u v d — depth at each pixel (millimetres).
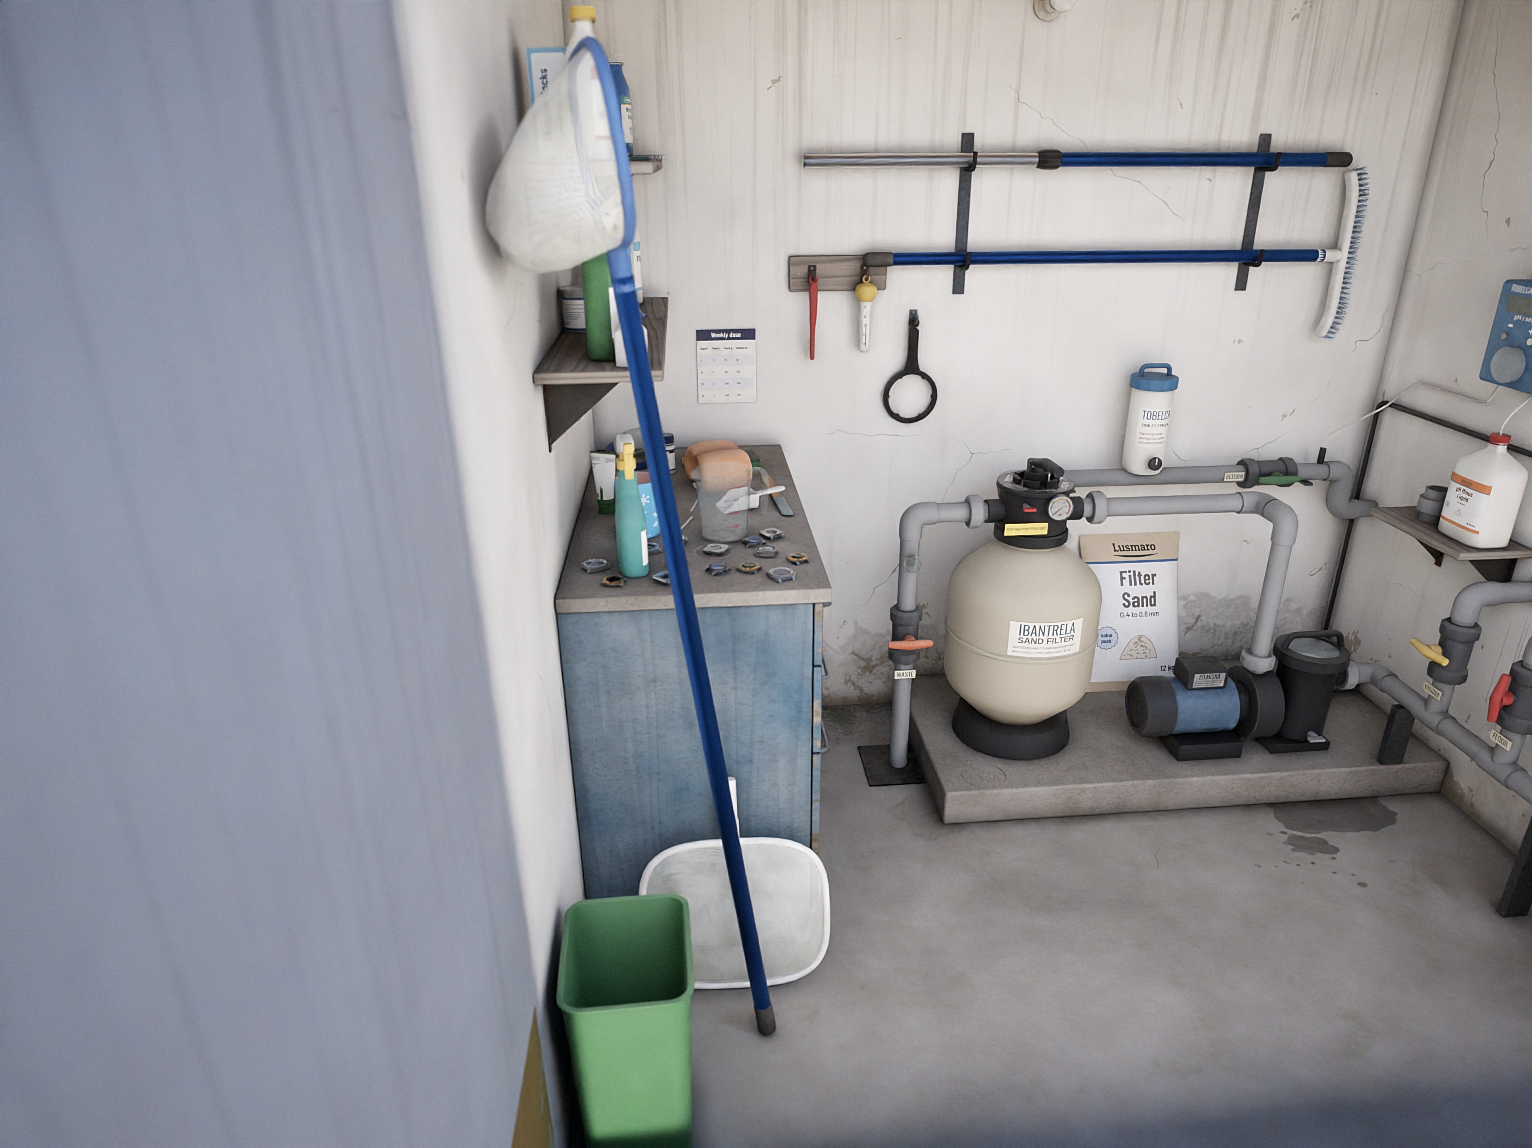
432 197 1040
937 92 2467
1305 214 2661
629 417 2729
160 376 487
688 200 2520
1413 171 2639
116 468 446
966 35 2421
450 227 1117
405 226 934
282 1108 589
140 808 454
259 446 598
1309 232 2682
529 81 1592
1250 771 2615
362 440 789
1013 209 2595
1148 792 2594
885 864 2438
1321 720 2662
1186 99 2521
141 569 464
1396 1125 1757
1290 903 2293
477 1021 1093
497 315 1381
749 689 1935
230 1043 529
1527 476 2286
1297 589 3125
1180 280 2705
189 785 499
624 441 1809
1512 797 2443
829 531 2913
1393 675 2631
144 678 462
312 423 685
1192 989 2059
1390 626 2865
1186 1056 1904
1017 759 2671
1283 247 2692
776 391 2734
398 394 893
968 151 2525
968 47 2432
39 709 386
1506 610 2442
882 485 2870
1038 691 2547
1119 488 2936
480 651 1191
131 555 456
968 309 2689
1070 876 2390
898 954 2161
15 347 380
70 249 417
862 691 3138
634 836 2050
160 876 468
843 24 2389
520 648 1461
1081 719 2866
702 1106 1814
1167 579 2957
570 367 1713
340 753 713
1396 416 2804
